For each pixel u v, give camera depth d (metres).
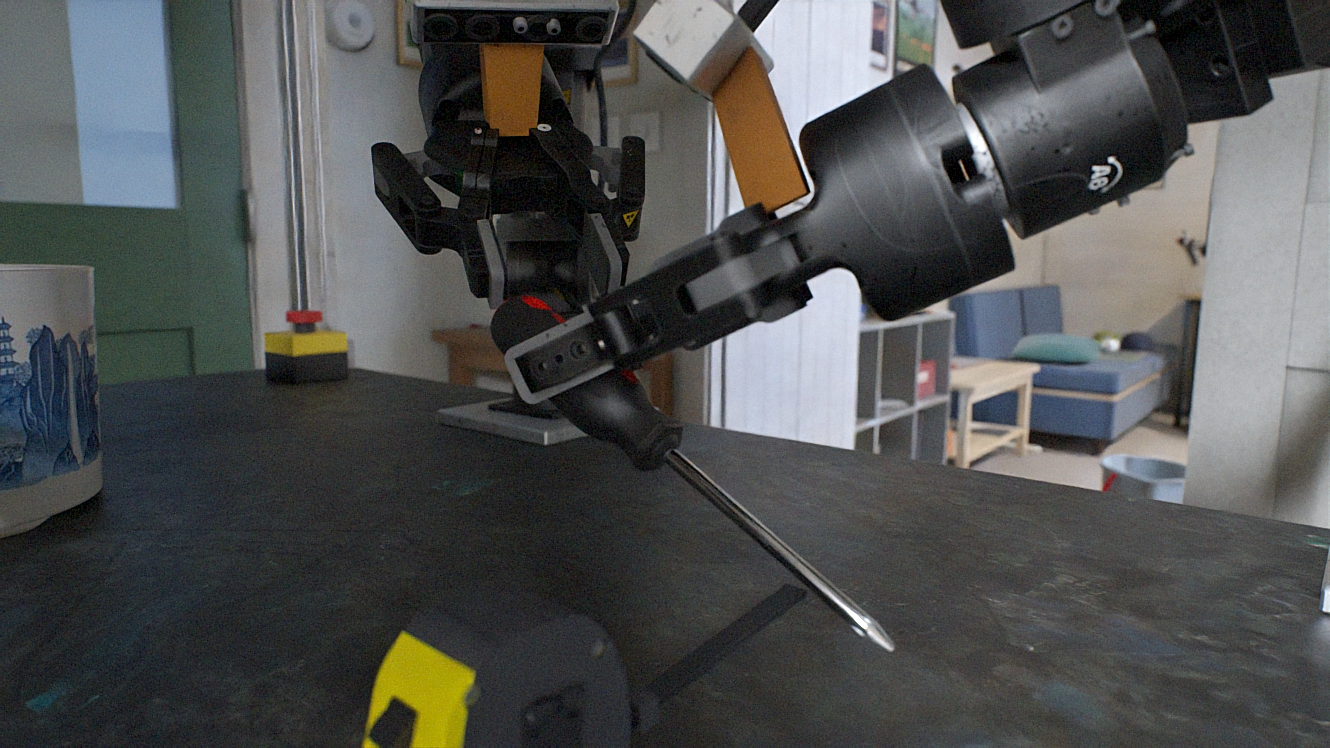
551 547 0.456
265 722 0.286
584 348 0.308
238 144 1.673
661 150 1.937
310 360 0.996
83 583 0.402
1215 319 1.249
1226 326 1.240
